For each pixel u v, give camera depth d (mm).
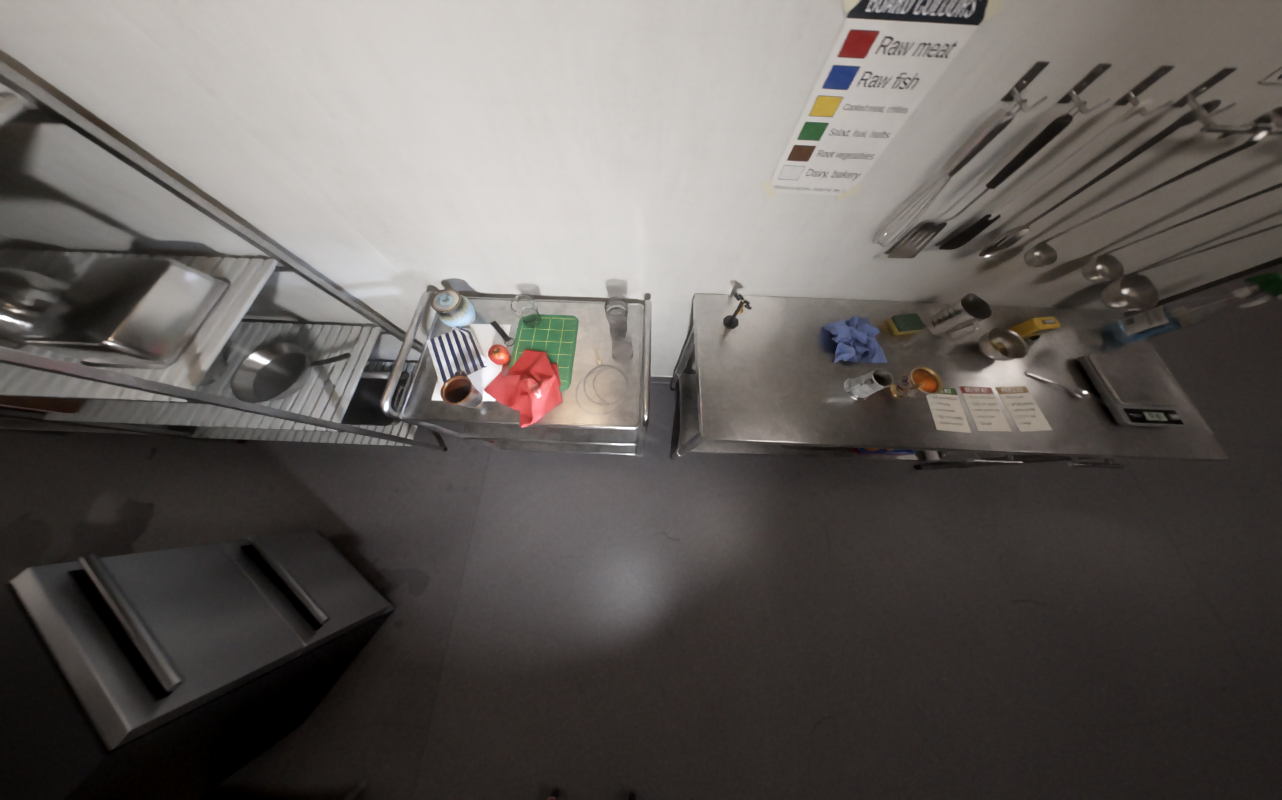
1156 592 1450
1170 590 1454
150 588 856
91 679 664
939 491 1622
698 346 934
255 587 1037
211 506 1554
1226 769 1214
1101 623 1400
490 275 975
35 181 715
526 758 1204
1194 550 1523
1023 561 1496
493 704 1266
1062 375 908
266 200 740
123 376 608
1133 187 629
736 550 1501
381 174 666
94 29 463
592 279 974
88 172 688
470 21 440
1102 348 947
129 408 1125
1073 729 1256
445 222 782
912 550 1509
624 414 876
